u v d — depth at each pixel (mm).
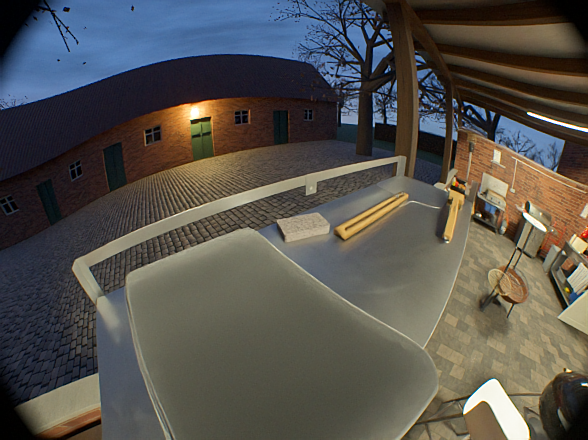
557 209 1378
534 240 1824
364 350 201
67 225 3587
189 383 152
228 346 215
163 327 220
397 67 859
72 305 1245
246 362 197
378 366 175
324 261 388
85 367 658
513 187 2558
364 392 147
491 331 1187
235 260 362
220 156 9918
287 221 485
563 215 1241
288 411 134
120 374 123
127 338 187
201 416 112
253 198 463
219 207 413
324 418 123
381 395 139
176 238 3155
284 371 187
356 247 424
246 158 8880
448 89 1862
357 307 287
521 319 1041
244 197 446
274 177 6030
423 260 372
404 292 304
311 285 312
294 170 6667
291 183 522
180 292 284
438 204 628
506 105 1603
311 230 454
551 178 1398
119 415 68
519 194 2422
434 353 1296
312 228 455
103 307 219
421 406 133
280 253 384
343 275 352
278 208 4156
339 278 346
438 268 345
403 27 623
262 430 108
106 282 1942
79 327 1030
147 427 73
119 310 231
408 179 882
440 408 714
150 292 267
